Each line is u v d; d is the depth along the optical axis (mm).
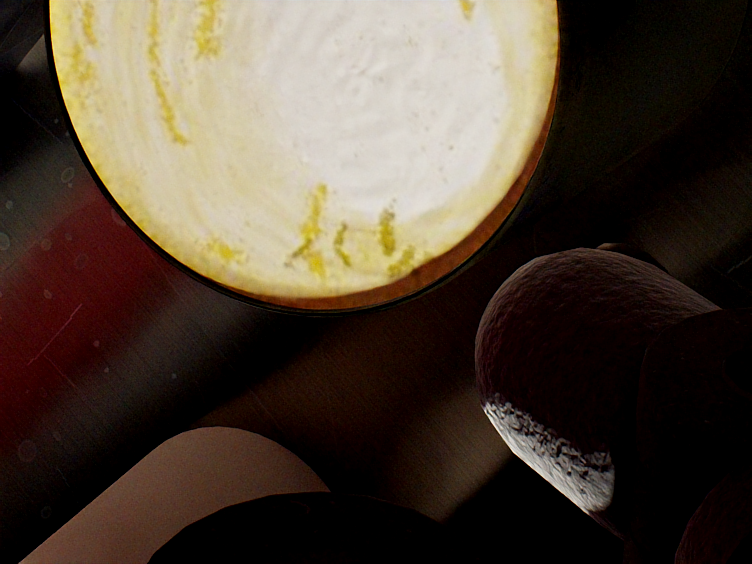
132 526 347
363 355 378
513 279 188
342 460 384
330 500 124
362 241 256
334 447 384
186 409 398
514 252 361
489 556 373
